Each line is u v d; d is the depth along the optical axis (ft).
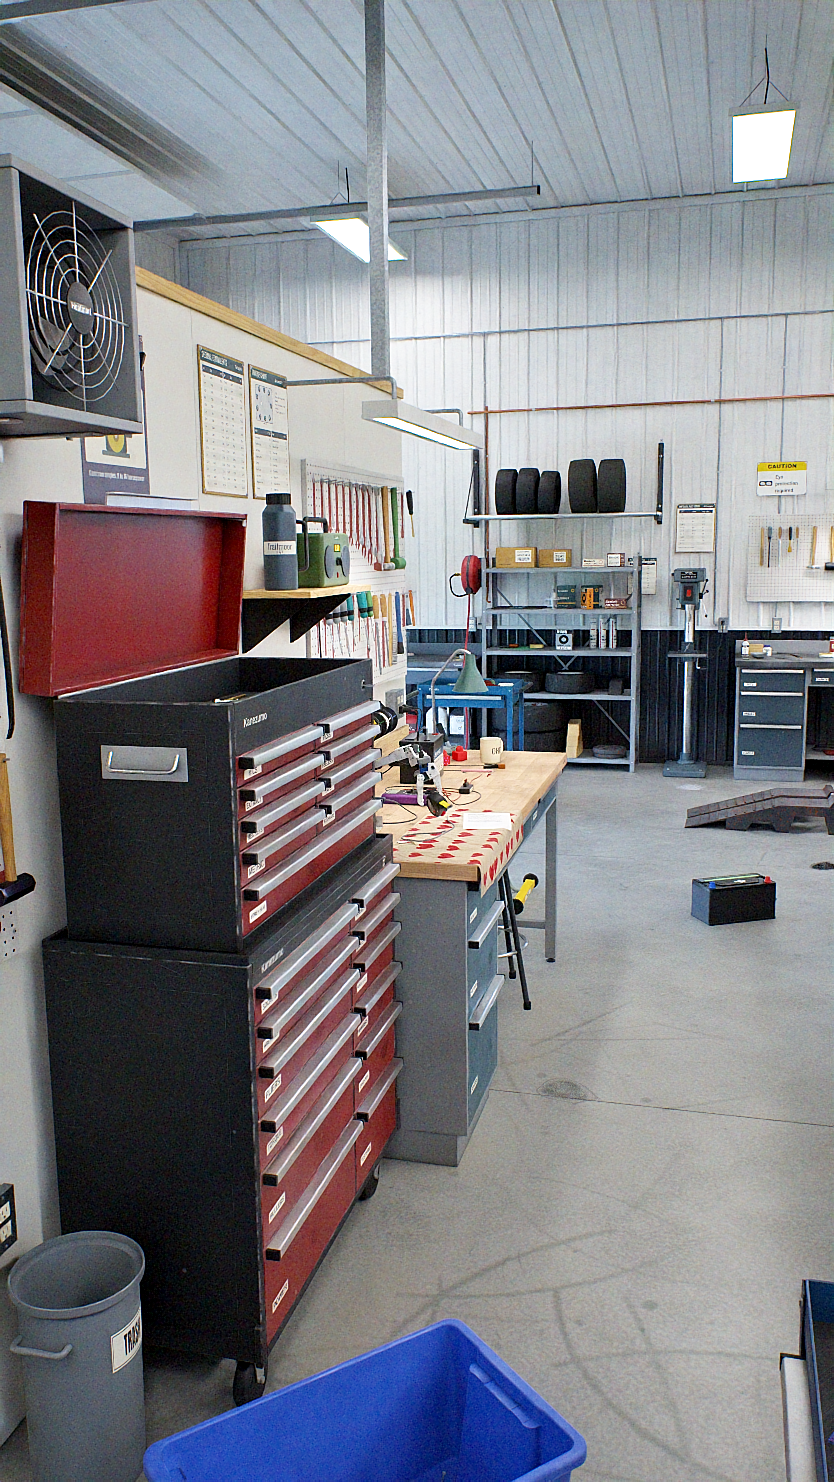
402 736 16.297
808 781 28.577
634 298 29.564
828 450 28.898
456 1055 10.861
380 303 15.572
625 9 18.783
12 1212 7.420
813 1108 12.108
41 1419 7.109
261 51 20.170
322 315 31.711
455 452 31.365
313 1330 8.784
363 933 9.242
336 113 23.074
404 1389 7.305
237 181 27.077
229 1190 7.541
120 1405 7.196
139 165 26.046
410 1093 11.046
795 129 20.387
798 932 17.560
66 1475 7.127
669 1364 8.365
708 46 20.230
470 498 31.395
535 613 29.957
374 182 15.341
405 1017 10.934
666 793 27.443
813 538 29.150
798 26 19.358
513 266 30.210
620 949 16.936
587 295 29.823
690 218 28.931
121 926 7.593
